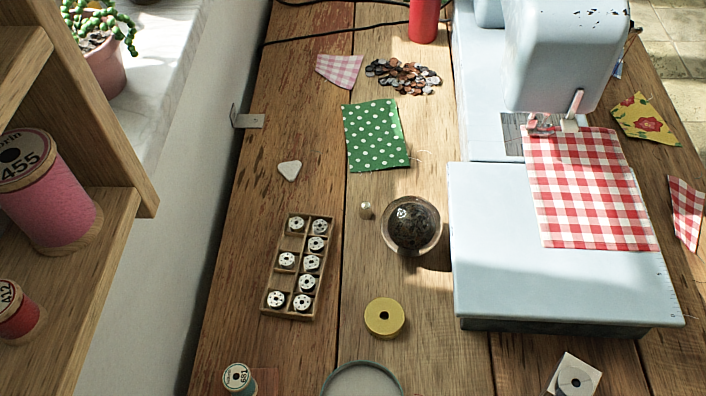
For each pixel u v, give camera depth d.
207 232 0.735
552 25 0.546
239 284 0.682
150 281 0.550
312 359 0.618
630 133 0.818
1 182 0.265
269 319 0.651
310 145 0.830
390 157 0.803
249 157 0.819
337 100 0.893
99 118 0.303
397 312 0.633
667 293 0.574
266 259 0.704
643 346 0.614
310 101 0.894
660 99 0.868
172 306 0.610
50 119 0.302
